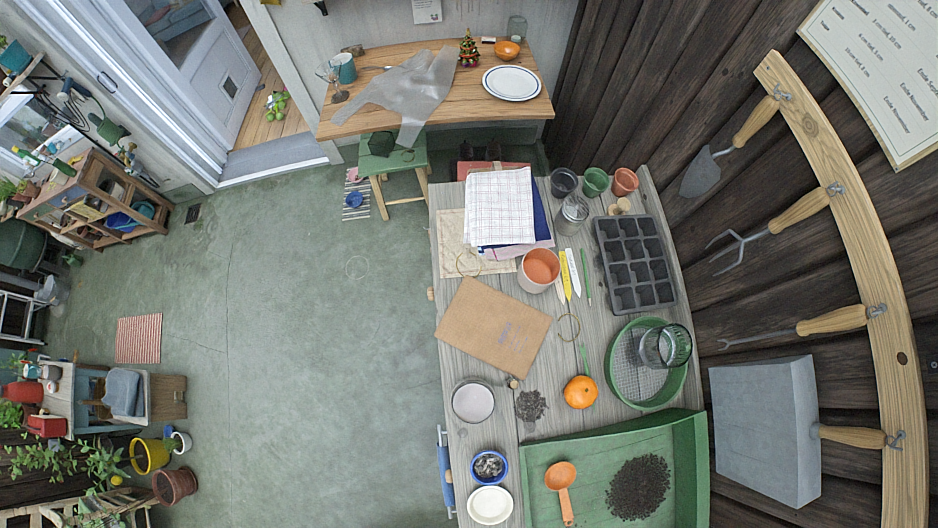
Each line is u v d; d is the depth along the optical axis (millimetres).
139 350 1335
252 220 1614
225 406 1291
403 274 1529
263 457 1226
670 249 666
